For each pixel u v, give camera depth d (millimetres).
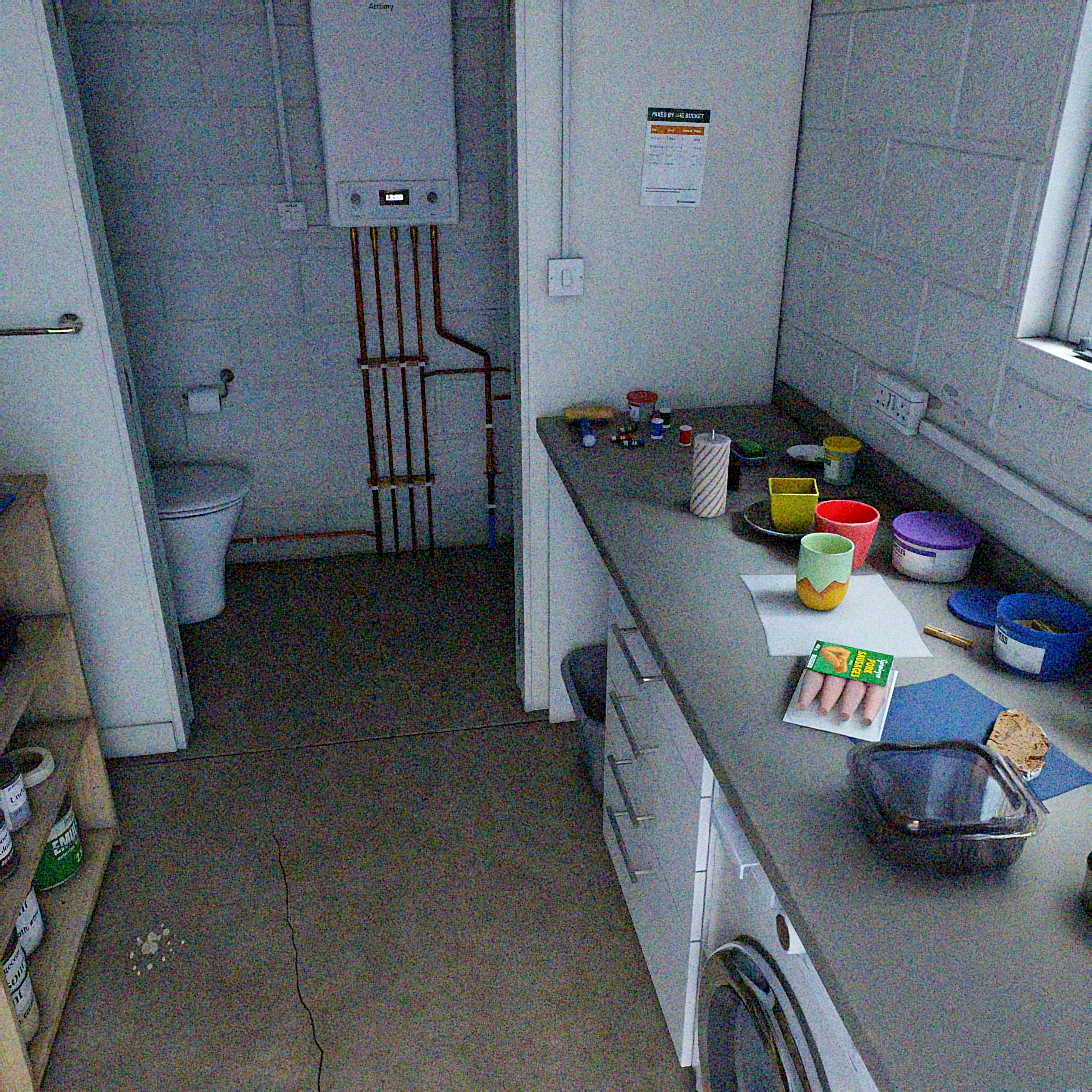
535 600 2851
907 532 1771
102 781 2423
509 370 3722
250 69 3202
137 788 2699
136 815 2604
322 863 2446
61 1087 1934
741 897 1458
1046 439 1641
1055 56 1559
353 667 3223
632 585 1755
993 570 1769
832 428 2336
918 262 1975
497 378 3755
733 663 1530
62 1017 2070
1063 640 1452
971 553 1752
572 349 2565
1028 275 1652
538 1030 2032
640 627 1678
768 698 1447
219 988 2127
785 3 2317
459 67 3300
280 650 3315
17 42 2096
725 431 2469
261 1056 1985
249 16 3146
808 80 2377
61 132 2171
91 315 2335
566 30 2245
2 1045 1792
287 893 2359
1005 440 1751
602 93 2327
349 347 3612
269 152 3308
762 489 2140
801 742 1355
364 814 2602
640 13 2272
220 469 3494
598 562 2753
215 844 2508
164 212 3328
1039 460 1667
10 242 2245
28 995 1935
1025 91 1631
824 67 2295
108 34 3100
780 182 2482
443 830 2548
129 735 2789
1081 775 1294
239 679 3163
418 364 3594
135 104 3192
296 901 2339
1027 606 1562
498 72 3327
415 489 3881
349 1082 1934
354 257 3408
